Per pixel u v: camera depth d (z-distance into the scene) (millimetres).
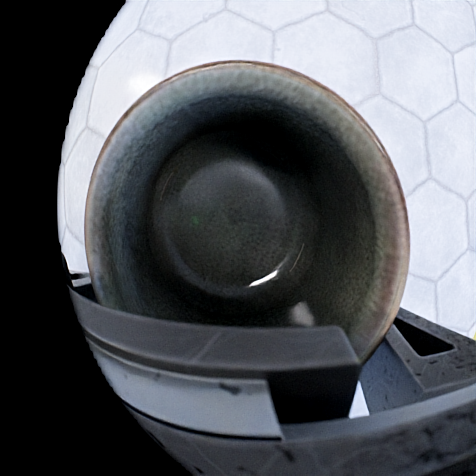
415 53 156
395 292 77
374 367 79
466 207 182
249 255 115
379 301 78
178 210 98
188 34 94
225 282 110
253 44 112
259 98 63
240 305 109
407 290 165
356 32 137
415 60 156
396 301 77
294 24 120
